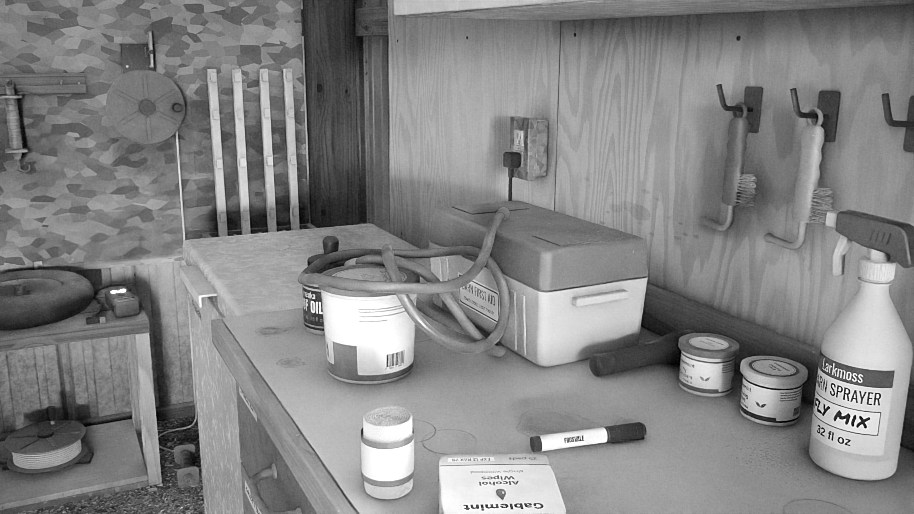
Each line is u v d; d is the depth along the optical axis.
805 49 1.027
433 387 1.102
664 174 1.283
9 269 2.628
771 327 1.121
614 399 1.067
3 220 2.590
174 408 2.976
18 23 2.494
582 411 1.031
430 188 2.068
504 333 1.242
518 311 1.195
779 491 0.847
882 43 0.933
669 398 1.071
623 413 1.026
